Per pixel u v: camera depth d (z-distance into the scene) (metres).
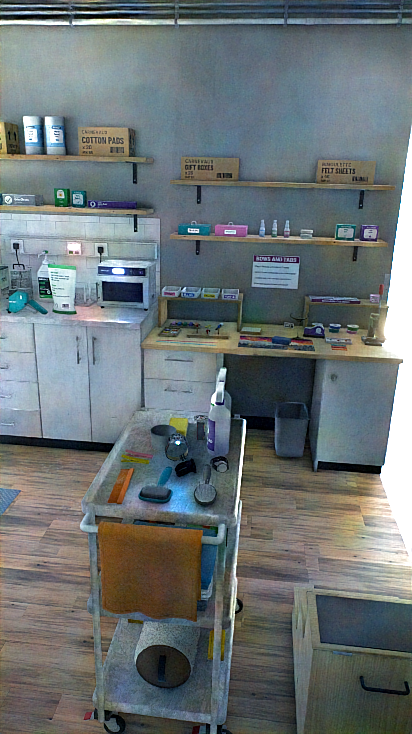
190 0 3.083
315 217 3.384
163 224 3.509
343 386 3.124
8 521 2.799
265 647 2.089
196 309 3.667
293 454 3.507
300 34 3.074
